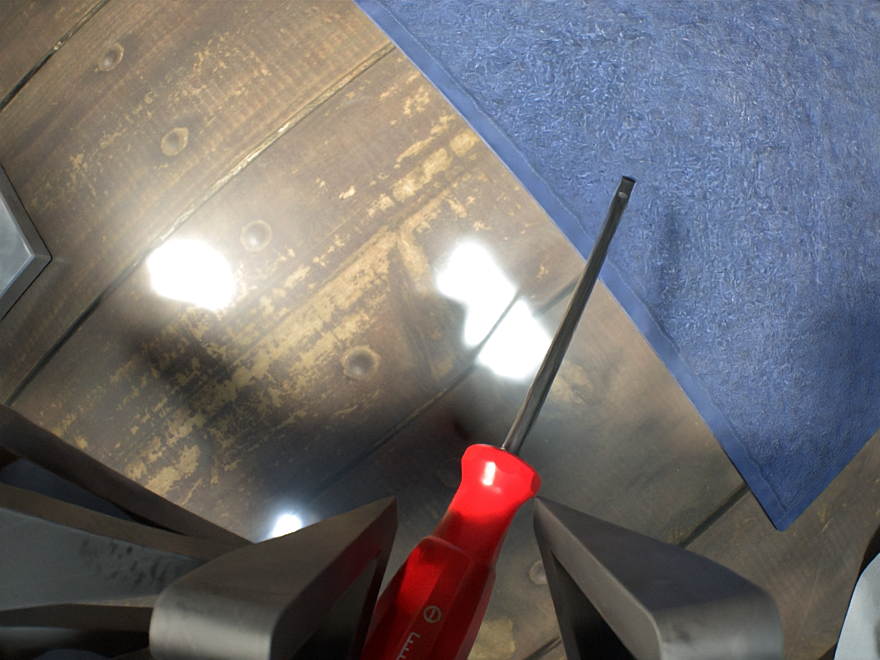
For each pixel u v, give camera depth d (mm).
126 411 253
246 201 251
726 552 253
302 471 253
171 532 88
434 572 117
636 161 246
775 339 247
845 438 248
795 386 247
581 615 100
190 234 251
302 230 251
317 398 252
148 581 78
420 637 107
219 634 62
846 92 245
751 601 61
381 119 250
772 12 245
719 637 58
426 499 253
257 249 251
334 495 253
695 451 252
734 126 246
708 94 246
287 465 253
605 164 246
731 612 60
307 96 250
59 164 251
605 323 251
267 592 70
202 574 73
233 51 250
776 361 247
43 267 249
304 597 73
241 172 251
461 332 252
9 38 250
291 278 251
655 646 59
